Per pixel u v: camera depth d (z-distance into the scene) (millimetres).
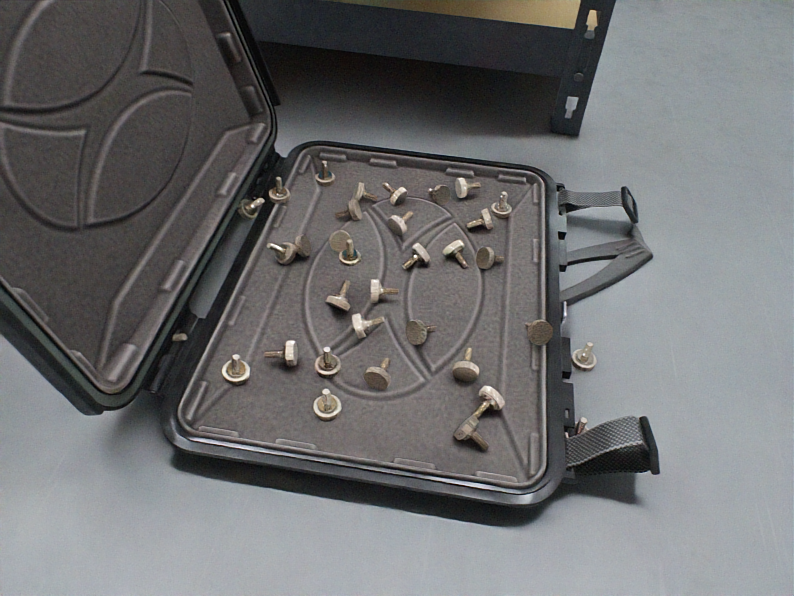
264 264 571
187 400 462
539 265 581
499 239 613
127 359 449
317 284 558
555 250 591
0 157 377
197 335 503
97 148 455
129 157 483
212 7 599
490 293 561
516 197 661
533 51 718
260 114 673
